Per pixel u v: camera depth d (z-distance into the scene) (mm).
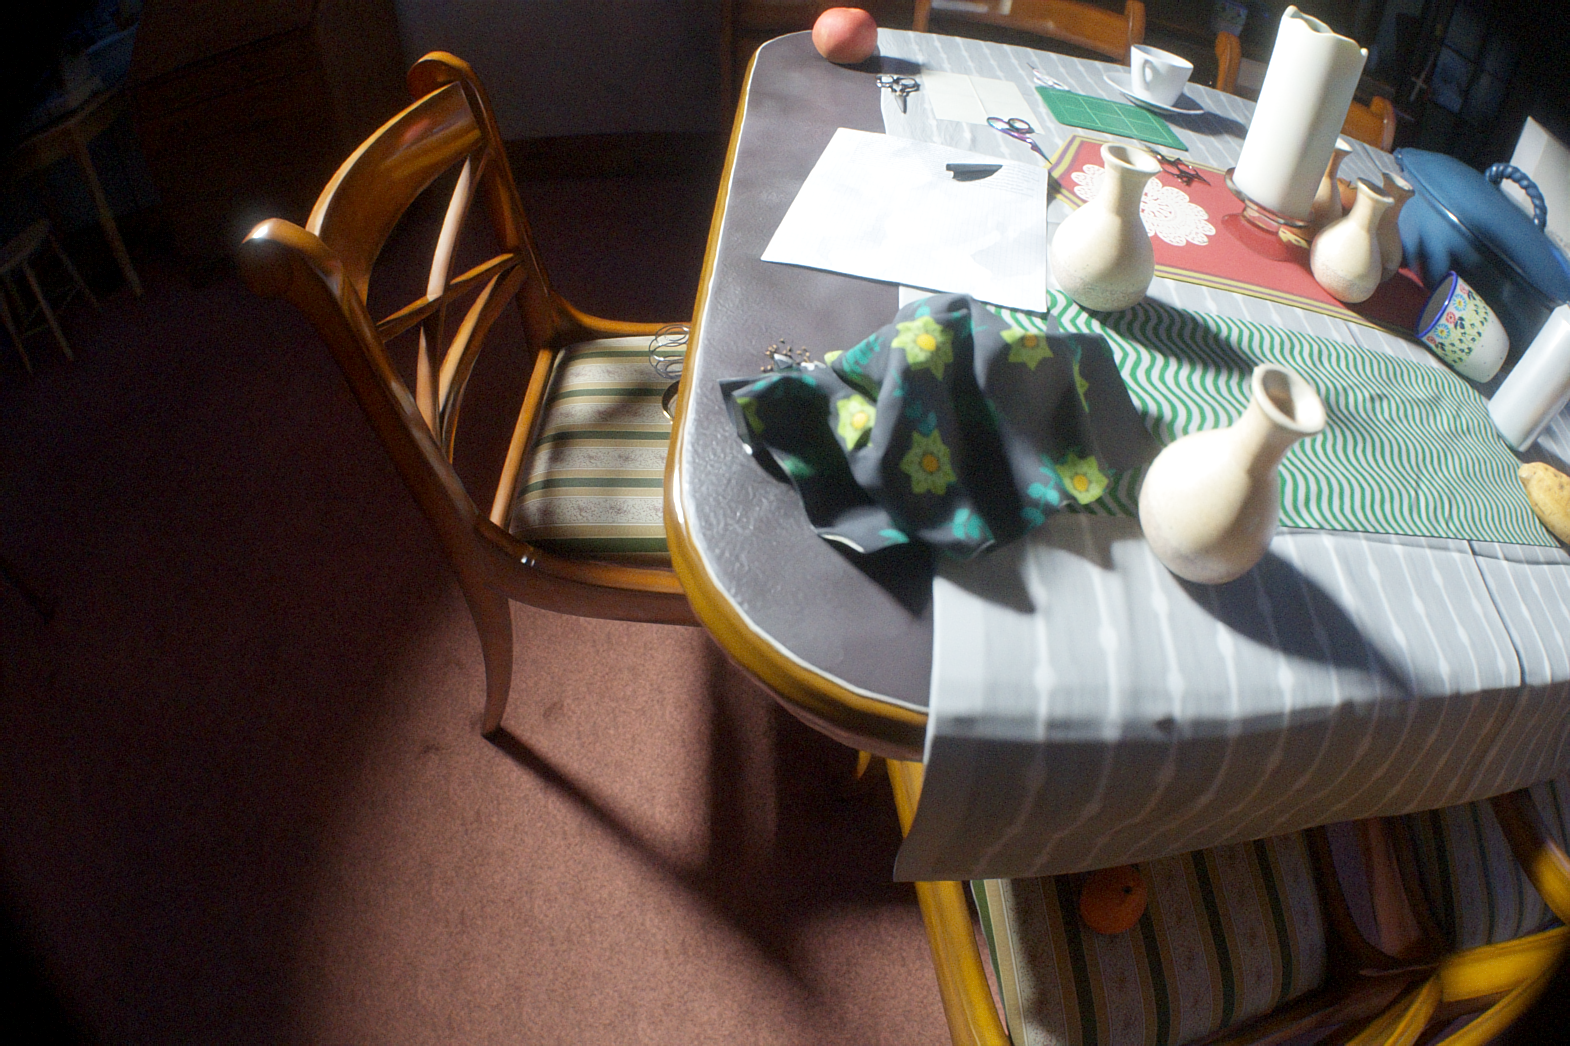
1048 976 535
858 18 812
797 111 762
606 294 1801
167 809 973
